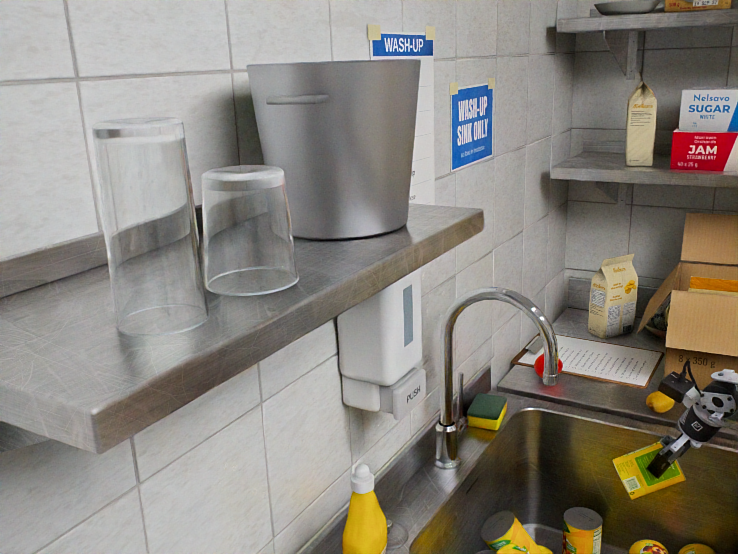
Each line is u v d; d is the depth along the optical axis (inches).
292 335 21.10
